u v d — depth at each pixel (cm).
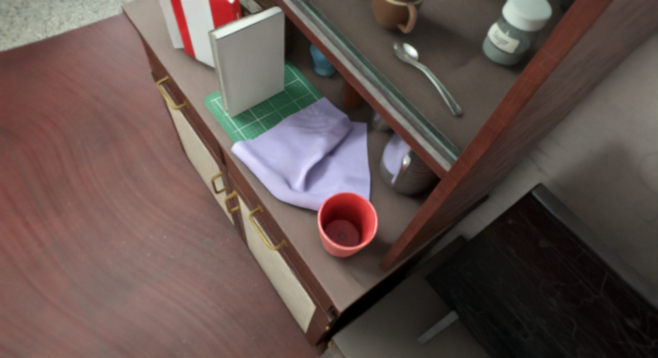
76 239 149.7
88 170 164.1
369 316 87.8
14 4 205.2
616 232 66.2
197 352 134.9
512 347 72.3
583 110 60.6
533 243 55.0
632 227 63.5
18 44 193.0
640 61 51.7
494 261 64.1
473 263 69.3
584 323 54.5
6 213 152.0
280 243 84.8
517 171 77.1
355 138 88.2
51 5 207.9
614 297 48.3
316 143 83.9
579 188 67.8
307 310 103.4
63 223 152.2
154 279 145.3
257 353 136.5
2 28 196.7
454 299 81.3
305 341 139.8
